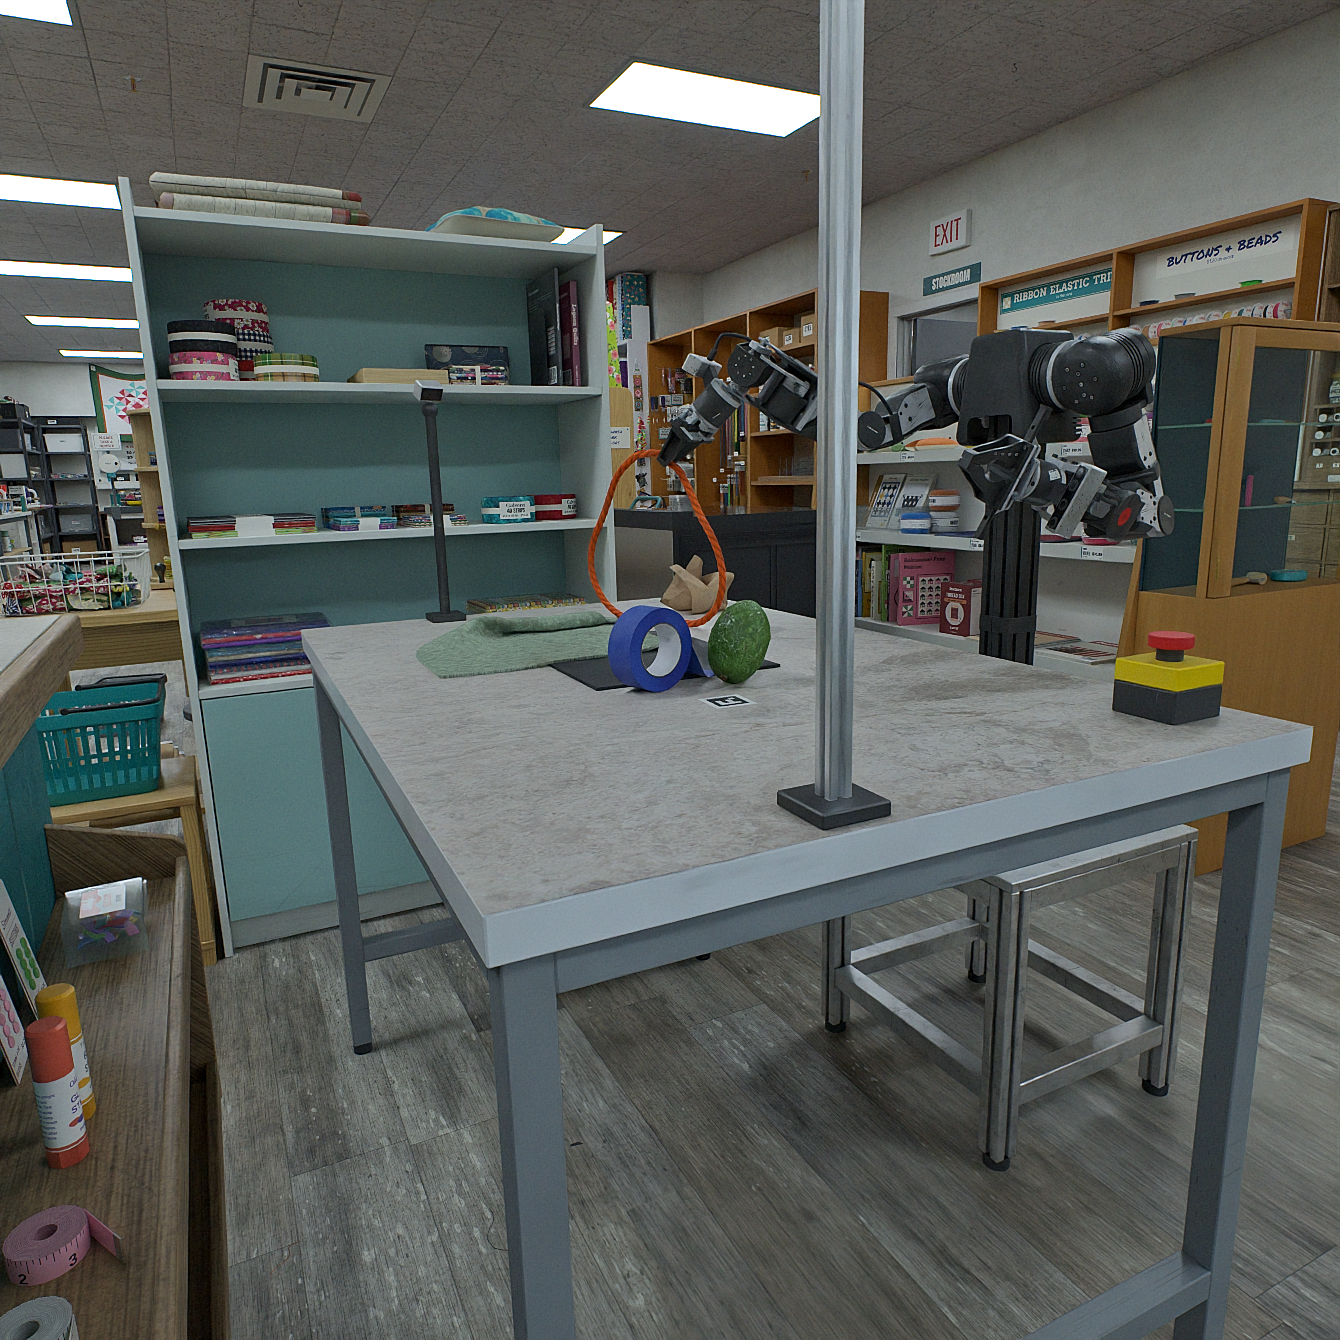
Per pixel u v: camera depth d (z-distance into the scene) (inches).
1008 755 31.32
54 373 512.47
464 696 42.10
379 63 158.82
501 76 165.20
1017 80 173.17
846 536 24.81
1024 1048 66.94
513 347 97.21
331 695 48.03
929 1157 56.61
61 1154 23.41
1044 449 56.70
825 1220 52.08
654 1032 70.10
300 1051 68.97
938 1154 56.84
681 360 334.67
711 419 55.19
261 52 153.49
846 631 25.33
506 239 82.82
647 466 337.37
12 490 474.60
